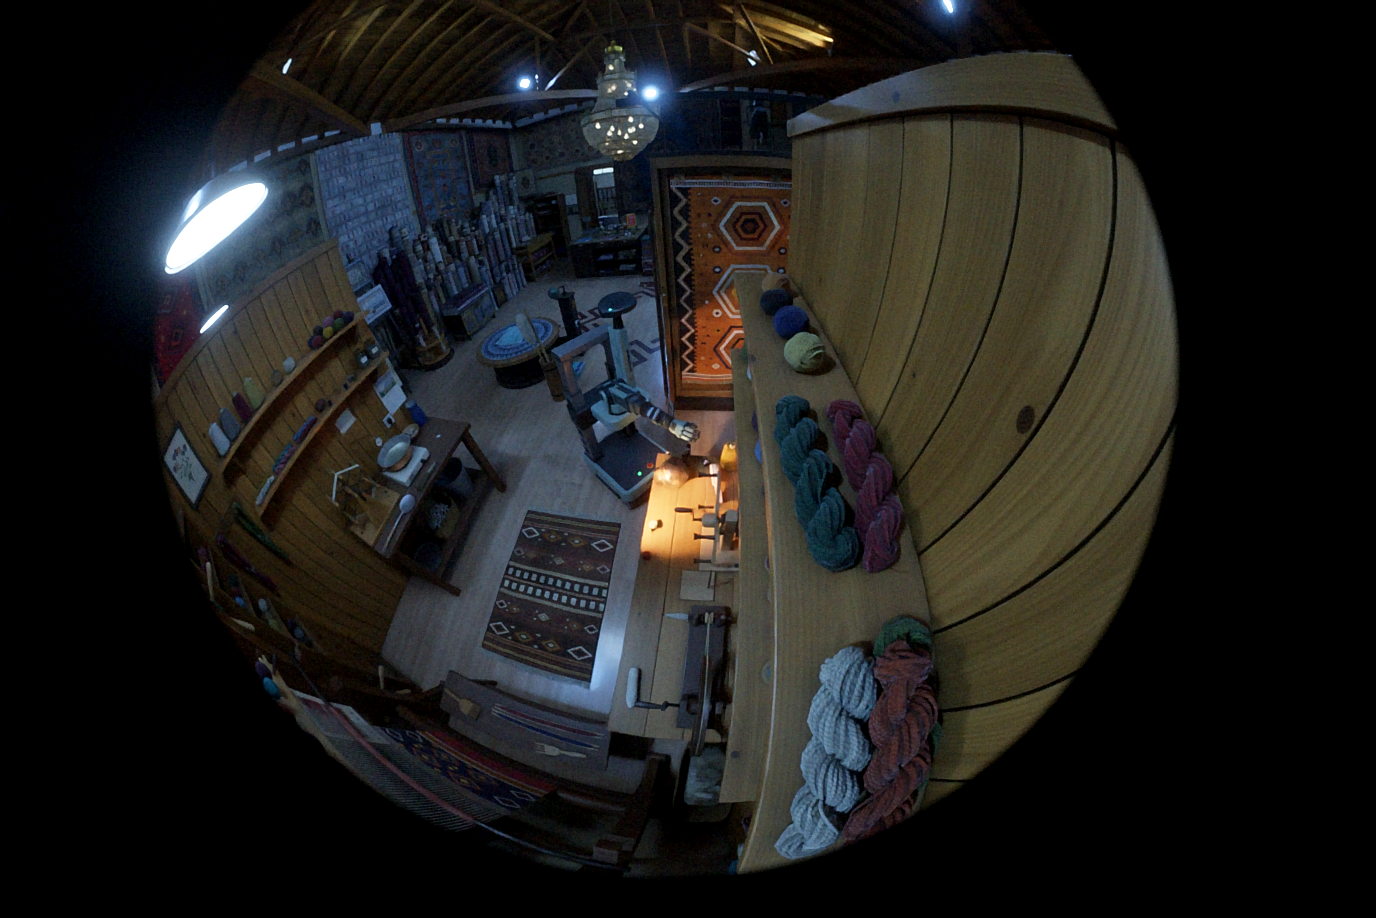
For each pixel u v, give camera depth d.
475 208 5.593
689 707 0.536
